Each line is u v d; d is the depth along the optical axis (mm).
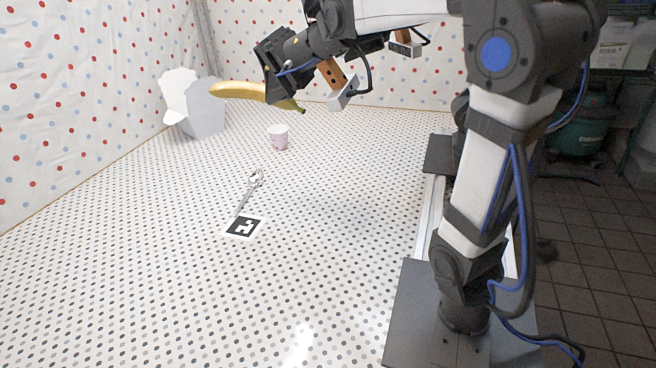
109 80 980
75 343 559
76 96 900
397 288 557
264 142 1087
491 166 347
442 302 498
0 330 586
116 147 1031
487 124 326
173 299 619
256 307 597
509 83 280
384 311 577
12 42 754
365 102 1267
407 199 817
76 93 899
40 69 812
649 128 2240
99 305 617
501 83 285
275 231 751
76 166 925
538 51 257
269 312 587
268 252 701
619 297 1617
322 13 479
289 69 582
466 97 806
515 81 275
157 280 657
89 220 815
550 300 1623
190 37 1255
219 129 1158
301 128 1154
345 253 688
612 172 2419
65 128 884
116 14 973
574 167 2493
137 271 678
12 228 803
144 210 835
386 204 806
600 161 2395
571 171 2454
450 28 1051
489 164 349
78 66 894
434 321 507
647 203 2138
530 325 494
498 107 309
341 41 526
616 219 2038
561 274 1739
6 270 698
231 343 545
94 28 920
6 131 766
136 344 552
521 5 254
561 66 289
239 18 1246
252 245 720
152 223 794
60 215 836
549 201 2201
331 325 562
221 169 969
